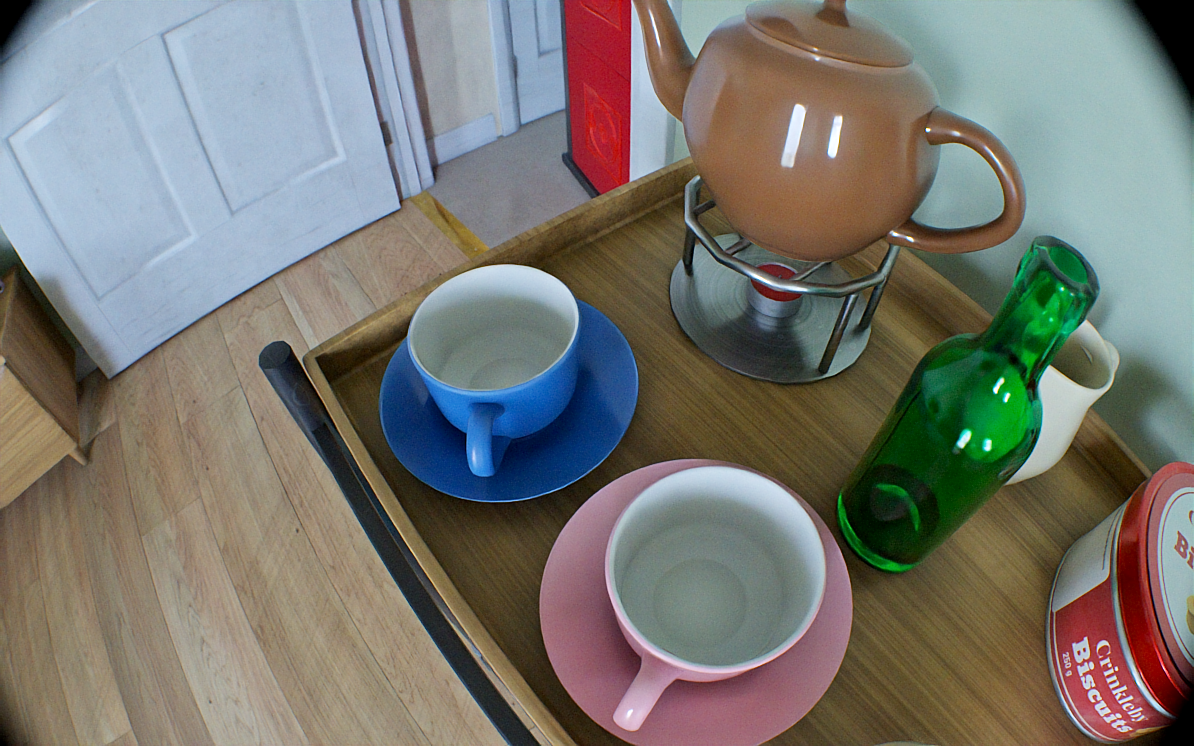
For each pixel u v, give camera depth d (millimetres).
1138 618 168
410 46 1435
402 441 314
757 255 413
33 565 974
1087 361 248
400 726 851
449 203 1634
